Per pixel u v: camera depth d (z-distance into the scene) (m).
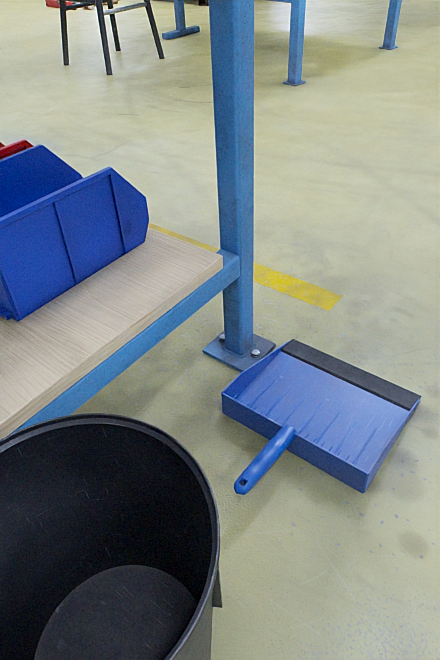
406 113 1.796
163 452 0.453
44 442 0.465
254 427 0.762
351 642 0.549
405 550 0.622
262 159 1.546
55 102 2.081
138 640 0.556
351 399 0.803
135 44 2.839
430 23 2.911
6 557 0.490
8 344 0.582
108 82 2.273
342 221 1.239
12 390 0.526
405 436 0.750
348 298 1.007
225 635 0.560
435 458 0.719
